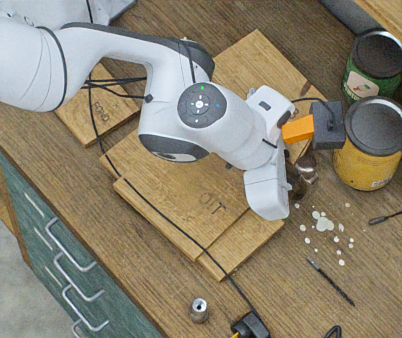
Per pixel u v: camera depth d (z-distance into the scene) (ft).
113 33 4.685
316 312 5.291
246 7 6.177
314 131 4.873
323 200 5.592
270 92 5.045
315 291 5.344
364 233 5.508
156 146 4.844
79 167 5.635
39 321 8.228
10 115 5.773
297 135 4.938
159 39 4.851
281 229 5.503
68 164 5.641
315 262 5.420
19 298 8.312
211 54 6.011
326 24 6.139
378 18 4.637
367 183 5.540
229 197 5.469
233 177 5.529
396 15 4.629
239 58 5.887
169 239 5.394
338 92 5.918
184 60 4.884
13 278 8.387
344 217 5.548
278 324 5.254
